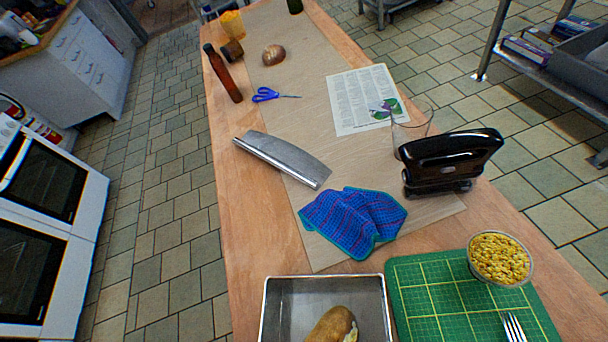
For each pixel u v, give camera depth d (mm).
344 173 673
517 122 1602
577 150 1413
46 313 1385
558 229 1225
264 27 1280
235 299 561
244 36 1271
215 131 911
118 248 1811
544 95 1665
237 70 1113
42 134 2326
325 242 581
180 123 2495
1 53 2075
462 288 468
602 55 1303
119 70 3100
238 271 596
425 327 450
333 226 592
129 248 1787
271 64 1047
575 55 1496
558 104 1603
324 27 1139
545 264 461
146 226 1863
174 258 1653
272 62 1041
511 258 409
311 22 1189
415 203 581
